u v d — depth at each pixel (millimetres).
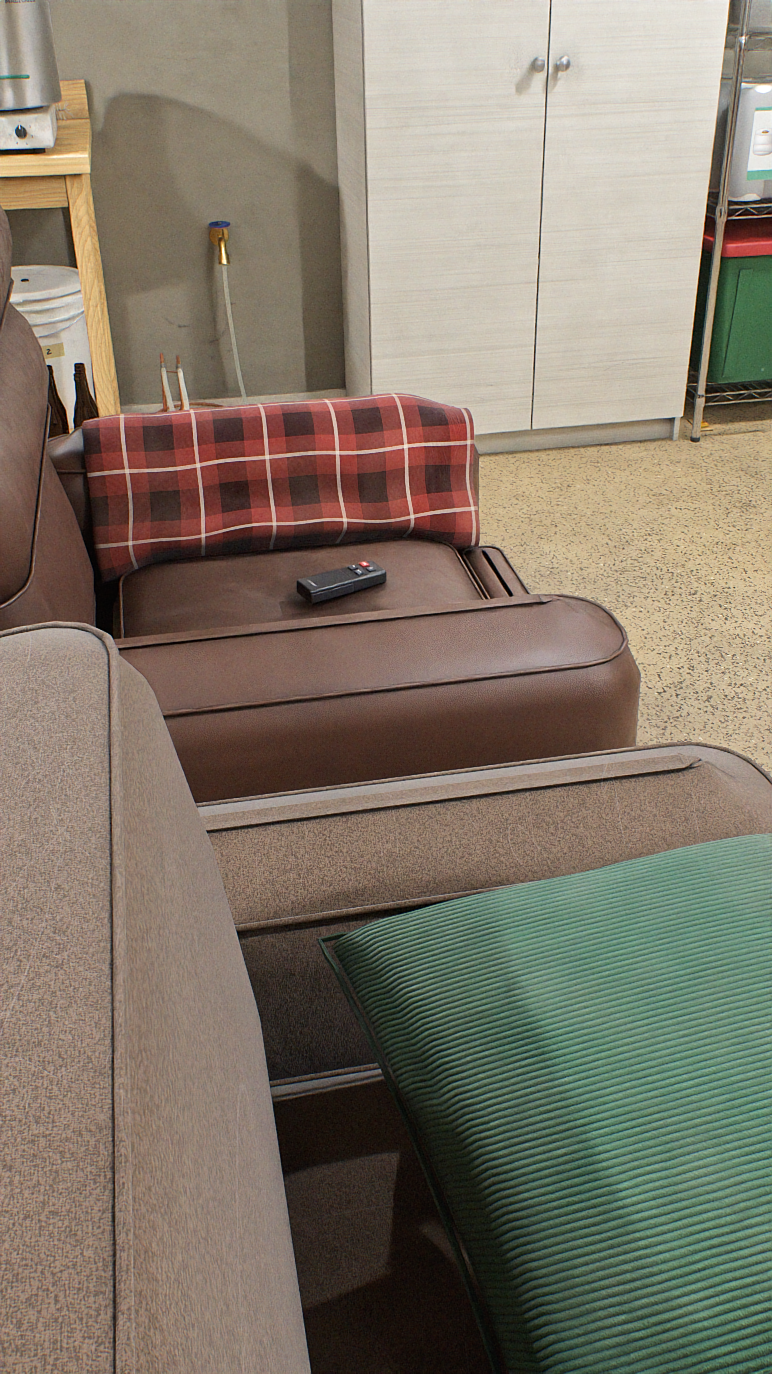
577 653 1373
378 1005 864
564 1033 772
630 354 3428
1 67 2657
